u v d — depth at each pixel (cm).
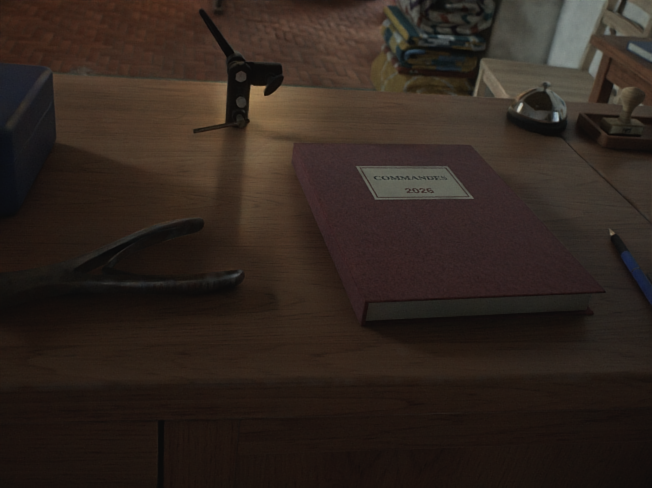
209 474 61.2
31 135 72.6
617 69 215.6
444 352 58.7
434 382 56.0
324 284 65.1
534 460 67.3
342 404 55.8
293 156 84.6
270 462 62.6
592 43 221.4
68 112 91.5
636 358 60.7
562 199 85.1
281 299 62.5
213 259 66.7
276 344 57.4
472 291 62.0
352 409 56.2
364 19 501.9
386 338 59.5
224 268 65.6
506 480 68.1
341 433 60.9
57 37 399.4
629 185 90.5
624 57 205.3
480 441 63.8
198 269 65.1
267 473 63.2
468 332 61.3
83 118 90.4
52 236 67.1
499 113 107.7
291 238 71.3
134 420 53.7
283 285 64.3
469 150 88.0
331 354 57.0
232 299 61.8
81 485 59.7
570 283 64.7
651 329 64.5
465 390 56.8
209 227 71.4
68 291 58.8
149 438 58.2
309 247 70.2
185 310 59.8
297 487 64.7
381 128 97.9
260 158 86.0
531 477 68.4
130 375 52.7
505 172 89.9
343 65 410.5
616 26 273.5
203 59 393.8
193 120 93.5
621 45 213.4
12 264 62.8
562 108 102.1
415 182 78.8
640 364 60.1
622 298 68.3
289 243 70.4
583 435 65.3
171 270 64.5
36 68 78.8
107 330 56.7
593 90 226.4
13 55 367.9
